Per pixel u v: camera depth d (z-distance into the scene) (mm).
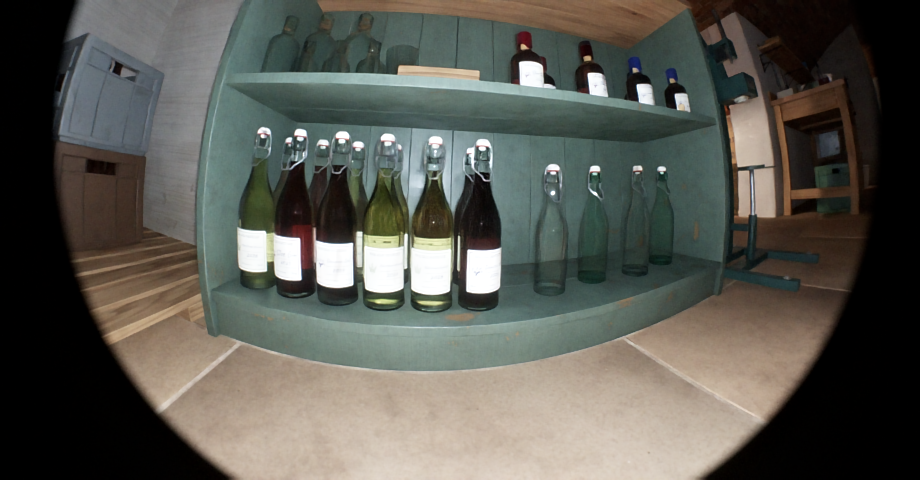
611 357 316
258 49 423
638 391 216
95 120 224
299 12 564
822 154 1188
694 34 555
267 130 409
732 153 1489
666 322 380
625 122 545
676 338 314
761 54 1225
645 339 343
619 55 860
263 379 206
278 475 75
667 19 646
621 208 748
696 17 1654
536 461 139
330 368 281
